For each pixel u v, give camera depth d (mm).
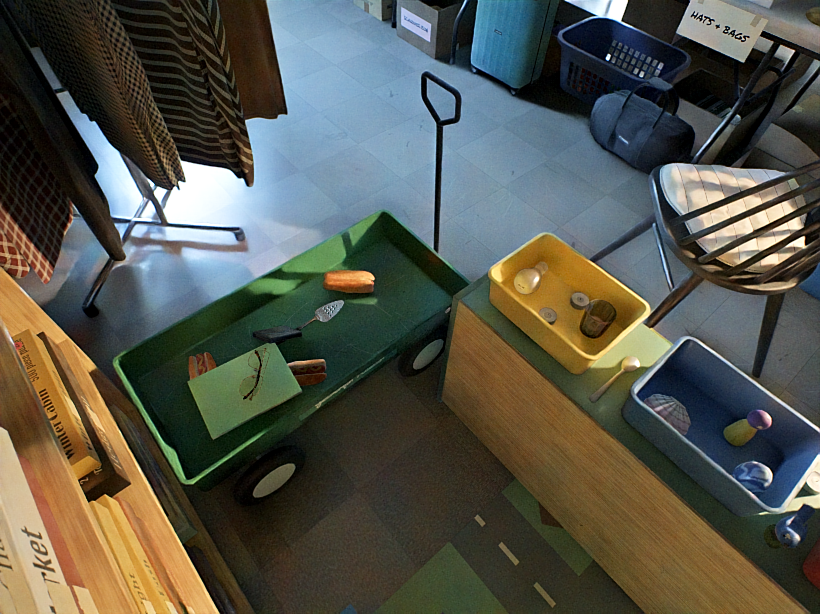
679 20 2753
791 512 855
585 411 954
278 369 1262
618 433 930
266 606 1202
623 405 963
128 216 1945
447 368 1340
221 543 1280
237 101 1201
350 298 1469
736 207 1354
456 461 1420
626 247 1921
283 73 2567
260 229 1924
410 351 1424
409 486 1376
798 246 1309
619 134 2126
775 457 909
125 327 1650
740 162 2002
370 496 1357
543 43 2341
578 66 2627
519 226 1972
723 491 833
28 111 916
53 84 1342
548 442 1119
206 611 817
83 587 513
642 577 1108
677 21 2763
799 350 1669
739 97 1831
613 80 2278
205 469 1169
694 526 869
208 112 1221
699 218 1345
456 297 1104
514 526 1319
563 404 990
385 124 2337
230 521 1311
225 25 1382
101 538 551
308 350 1363
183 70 1170
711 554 873
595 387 984
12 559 426
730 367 915
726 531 835
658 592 1088
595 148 2275
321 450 1428
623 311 1044
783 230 1319
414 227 1953
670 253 1909
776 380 1600
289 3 3018
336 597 1217
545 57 2560
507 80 2449
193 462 1177
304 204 2011
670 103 2213
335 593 1222
